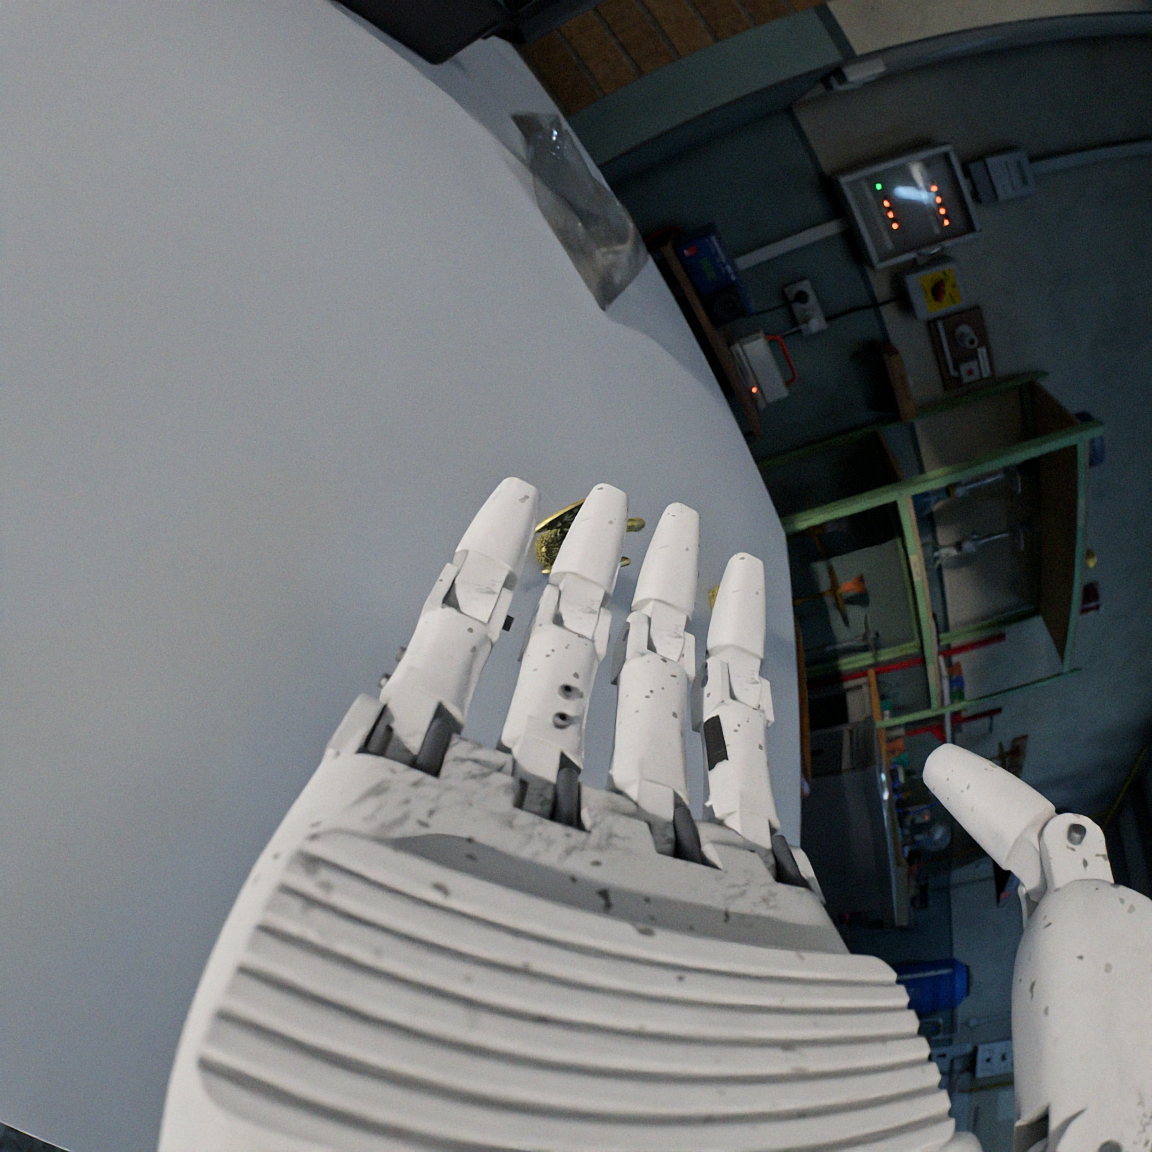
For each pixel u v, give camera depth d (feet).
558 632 0.330
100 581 0.285
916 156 3.322
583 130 2.282
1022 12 1.080
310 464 0.476
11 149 0.195
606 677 0.840
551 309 1.048
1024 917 0.187
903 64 2.526
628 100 2.124
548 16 1.961
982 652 7.336
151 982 0.219
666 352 1.760
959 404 4.995
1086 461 3.709
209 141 0.399
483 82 1.144
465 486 0.671
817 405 5.644
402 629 0.527
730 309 4.092
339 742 0.204
